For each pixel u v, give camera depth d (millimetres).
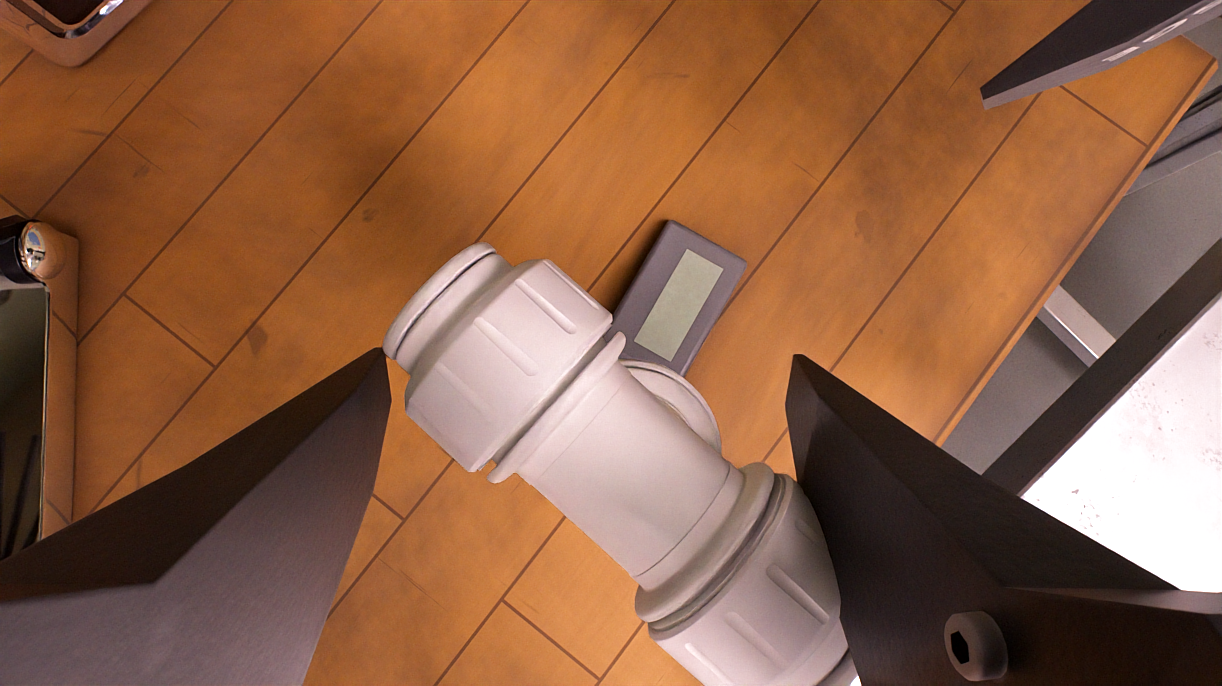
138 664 70
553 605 268
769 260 283
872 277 283
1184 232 1215
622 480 111
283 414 101
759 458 274
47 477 258
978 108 291
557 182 286
